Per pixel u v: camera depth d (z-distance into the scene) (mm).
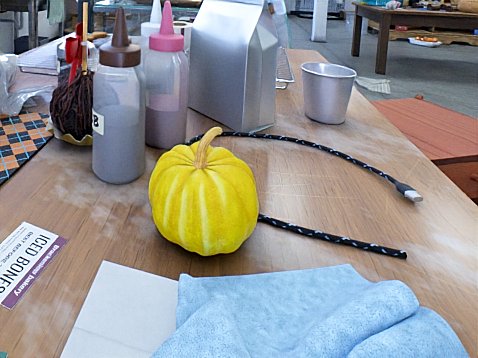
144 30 521
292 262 271
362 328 199
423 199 349
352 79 503
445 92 3324
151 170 391
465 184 1013
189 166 290
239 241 260
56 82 681
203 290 236
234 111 487
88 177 376
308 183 372
